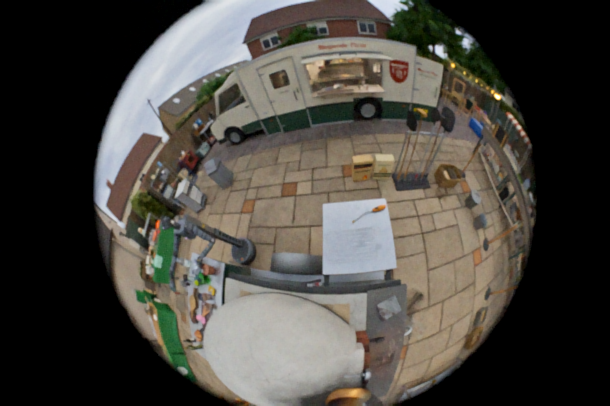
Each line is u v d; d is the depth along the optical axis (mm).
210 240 1121
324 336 446
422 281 1328
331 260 1009
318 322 536
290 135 3631
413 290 1308
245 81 2295
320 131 3436
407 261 1556
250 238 2265
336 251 1038
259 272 1444
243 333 381
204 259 1118
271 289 904
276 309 573
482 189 1555
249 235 2300
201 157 4556
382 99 2693
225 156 4017
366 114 3212
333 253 1035
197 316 697
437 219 1705
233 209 2699
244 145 4015
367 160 1982
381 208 1098
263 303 612
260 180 2948
